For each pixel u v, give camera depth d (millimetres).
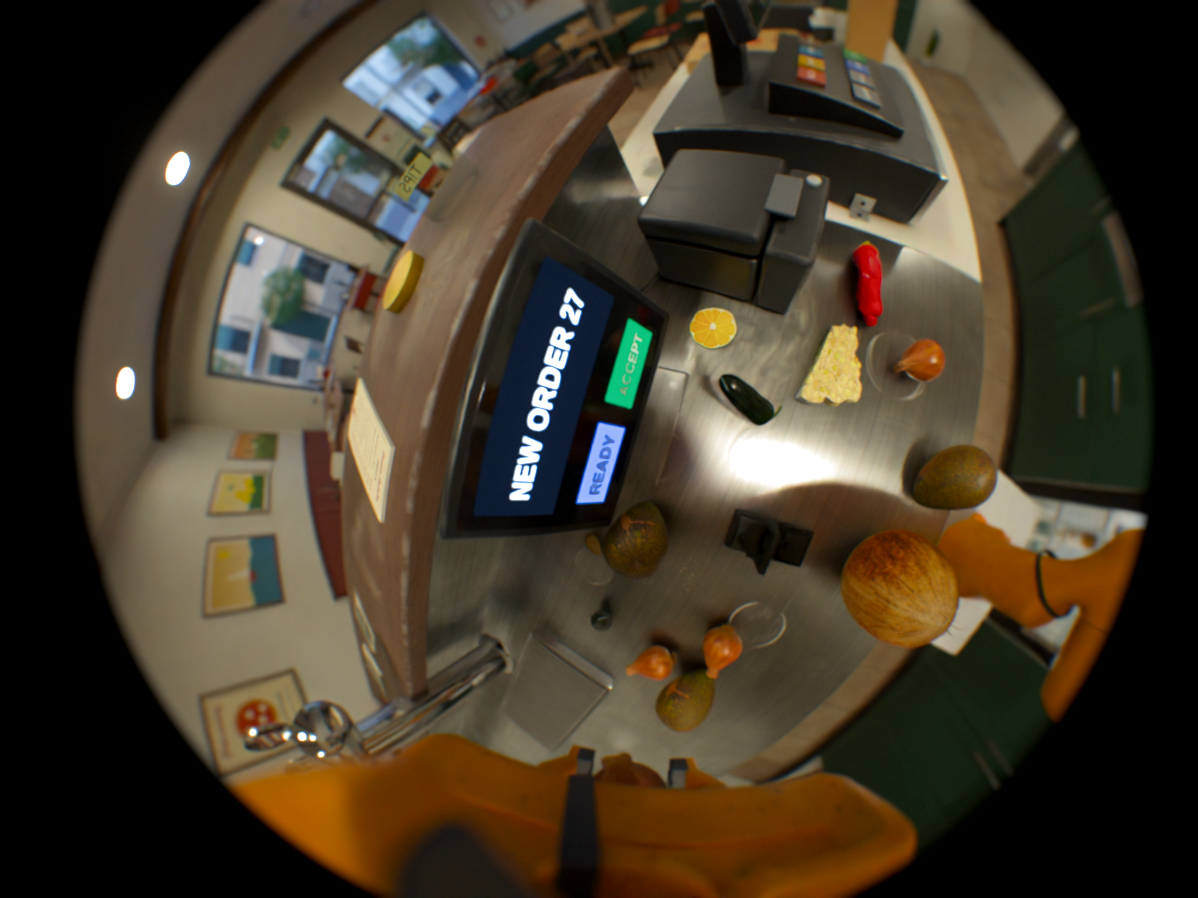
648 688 273
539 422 184
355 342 1864
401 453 190
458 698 253
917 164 110
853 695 581
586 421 214
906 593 103
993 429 502
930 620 77
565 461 206
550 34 1569
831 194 229
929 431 180
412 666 203
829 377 227
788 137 185
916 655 477
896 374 205
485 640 400
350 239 2063
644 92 1610
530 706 324
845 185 202
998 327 484
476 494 161
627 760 64
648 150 383
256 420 1611
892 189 160
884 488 200
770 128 189
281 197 1046
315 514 1429
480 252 172
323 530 1356
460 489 153
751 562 255
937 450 172
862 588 142
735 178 186
